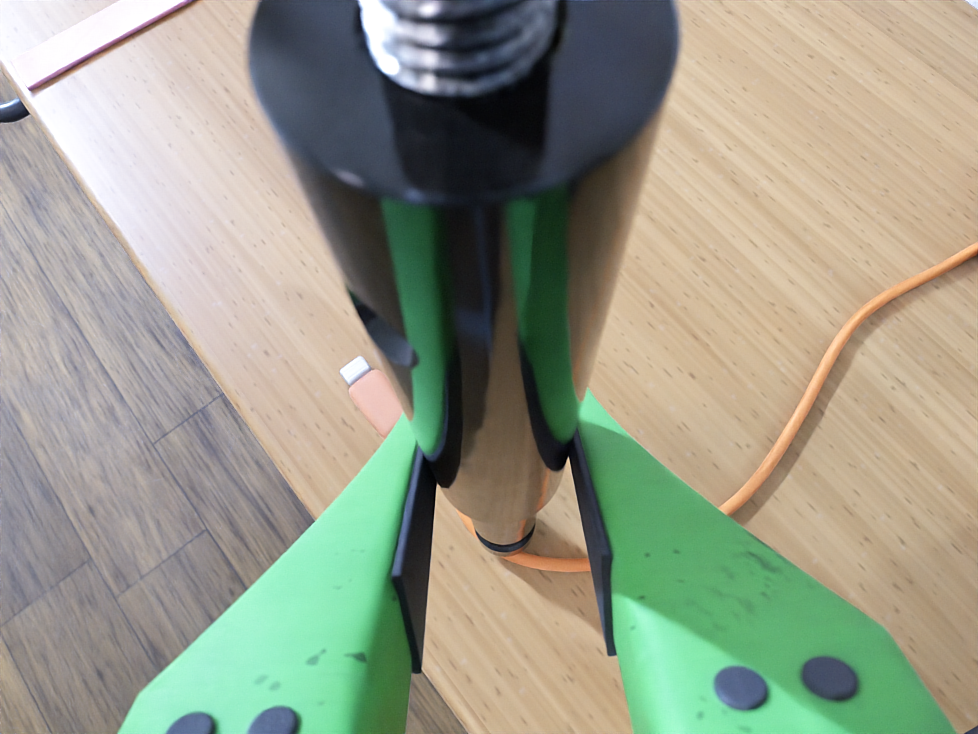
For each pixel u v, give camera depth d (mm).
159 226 235
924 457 199
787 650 63
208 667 69
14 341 1119
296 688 65
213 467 1033
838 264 221
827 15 259
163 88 257
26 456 1049
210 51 263
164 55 263
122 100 256
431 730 898
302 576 82
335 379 213
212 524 1003
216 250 231
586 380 69
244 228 234
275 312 222
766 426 203
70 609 967
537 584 190
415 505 97
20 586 980
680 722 58
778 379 208
